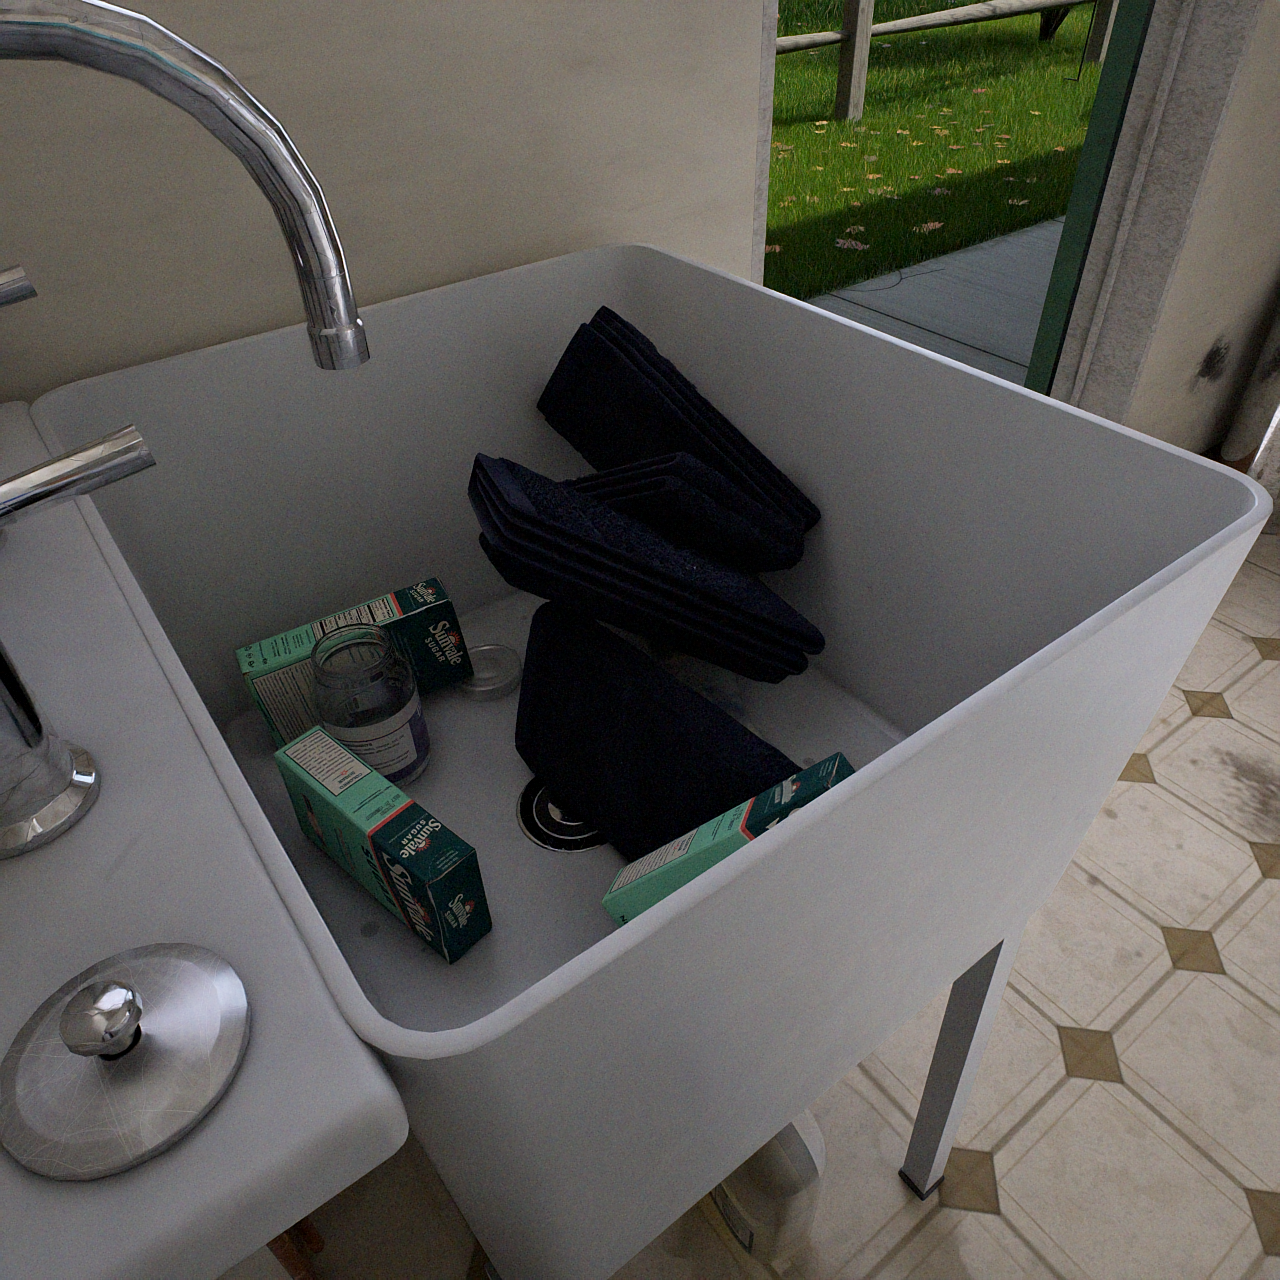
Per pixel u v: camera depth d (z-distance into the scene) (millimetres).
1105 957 1221
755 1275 959
